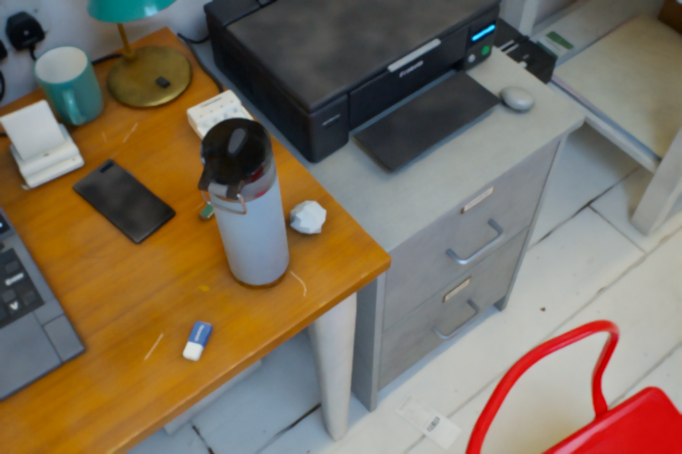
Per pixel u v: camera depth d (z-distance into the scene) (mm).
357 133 1183
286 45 1137
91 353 937
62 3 1152
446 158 1183
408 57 1129
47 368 911
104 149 1124
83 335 951
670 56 1968
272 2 1202
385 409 1659
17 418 891
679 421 1175
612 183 2002
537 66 1699
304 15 1175
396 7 1183
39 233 1040
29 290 972
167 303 976
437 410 1656
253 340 944
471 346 1741
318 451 1608
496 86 1269
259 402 1672
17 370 910
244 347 939
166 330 954
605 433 1173
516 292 1820
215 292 984
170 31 1269
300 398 1676
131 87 1174
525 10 1836
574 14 2082
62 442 874
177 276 998
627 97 1887
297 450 1610
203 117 1111
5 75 1172
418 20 1165
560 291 1820
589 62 1959
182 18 1321
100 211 1052
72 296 983
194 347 927
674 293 1812
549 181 1374
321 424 1642
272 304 973
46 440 876
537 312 1789
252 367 1693
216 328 954
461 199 1138
